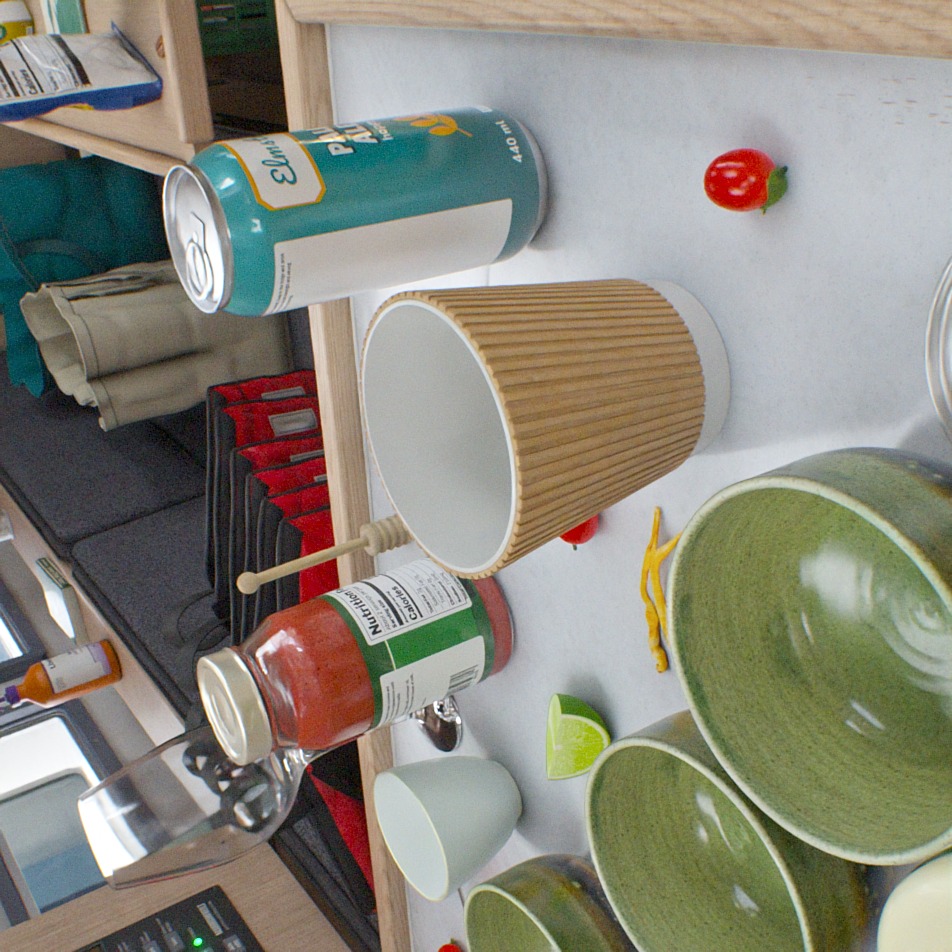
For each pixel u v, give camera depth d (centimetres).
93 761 204.5
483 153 43.8
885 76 32.0
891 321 34.6
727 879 47.9
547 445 35.7
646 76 39.8
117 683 183.7
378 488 69.5
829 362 37.2
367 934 108.9
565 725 54.7
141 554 172.6
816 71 33.9
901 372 34.9
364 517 71.2
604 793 46.2
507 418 34.7
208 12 226.7
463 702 69.2
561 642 57.3
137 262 214.1
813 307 37.0
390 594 58.2
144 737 209.6
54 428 219.3
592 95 42.4
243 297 41.2
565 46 42.7
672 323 39.7
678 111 39.1
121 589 164.8
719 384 40.9
